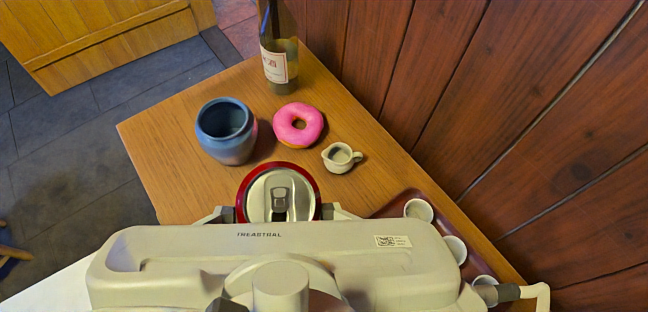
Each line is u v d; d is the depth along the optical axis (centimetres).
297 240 19.7
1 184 154.9
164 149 68.3
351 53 73.3
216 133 68.9
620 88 31.9
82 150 165.2
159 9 175.8
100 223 147.4
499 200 57.4
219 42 201.3
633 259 39.3
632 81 30.5
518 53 40.5
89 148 165.9
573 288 51.6
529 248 56.6
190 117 72.1
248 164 66.9
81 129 171.3
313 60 80.5
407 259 18.5
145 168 66.1
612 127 34.6
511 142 48.8
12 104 179.0
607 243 42.1
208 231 20.4
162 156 67.5
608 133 35.4
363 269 17.2
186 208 62.3
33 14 142.3
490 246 59.7
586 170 40.1
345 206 63.0
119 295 14.2
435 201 63.8
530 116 43.7
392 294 15.8
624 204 37.4
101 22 164.9
